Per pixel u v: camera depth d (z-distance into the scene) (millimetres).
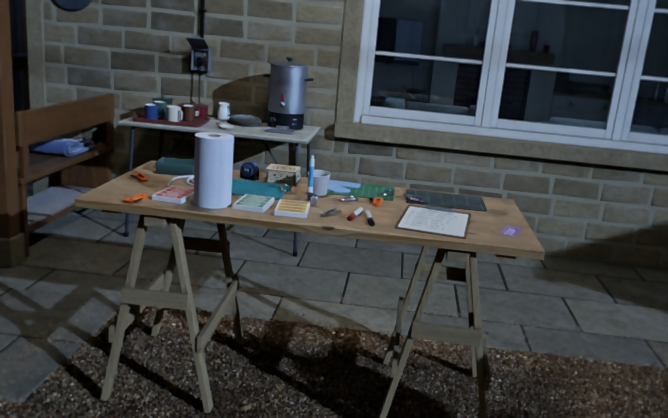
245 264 3824
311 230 2086
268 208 2223
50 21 4390
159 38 4347
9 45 3245
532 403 2637
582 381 2835
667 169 4210
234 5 4247
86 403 2358
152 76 4417
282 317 3183
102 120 4326
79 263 3613
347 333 3093
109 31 4368
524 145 4256
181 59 4372
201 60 4300
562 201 4377
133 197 2184
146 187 2345
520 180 4367
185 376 2599
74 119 3953
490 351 3030
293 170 2570
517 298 3684
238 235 4317
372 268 3941
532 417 2527
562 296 3773
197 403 2431
